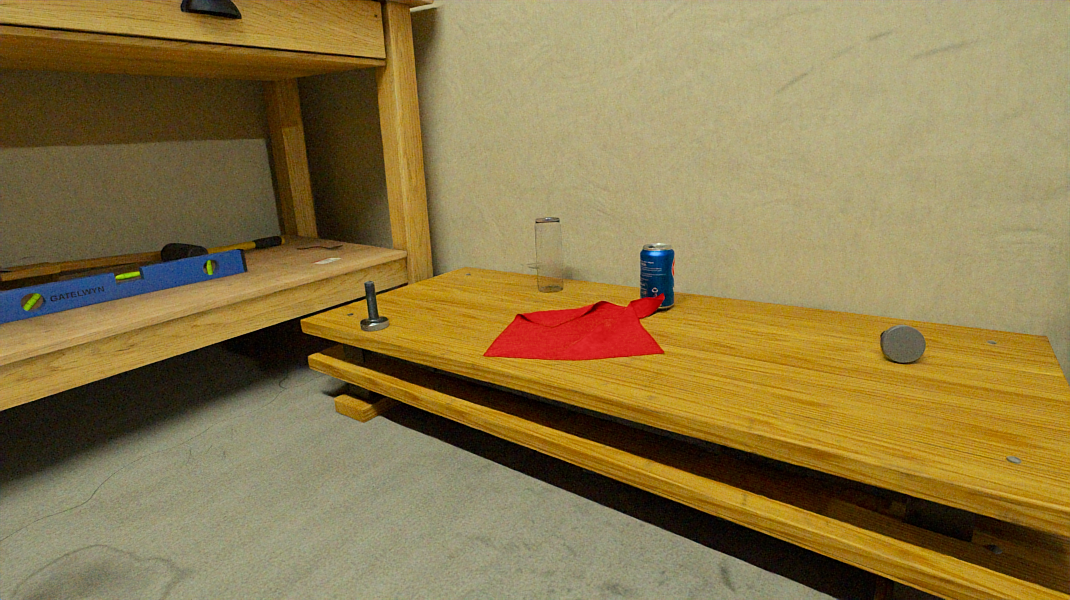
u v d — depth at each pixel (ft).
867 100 3.005
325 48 3.857
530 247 4.568
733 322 3.203
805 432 2.036
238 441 3.409
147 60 3.610
